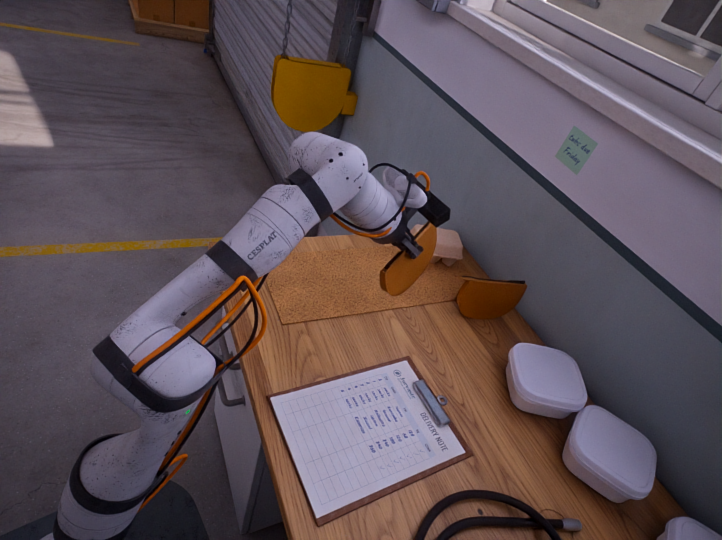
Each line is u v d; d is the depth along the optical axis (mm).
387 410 830
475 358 996
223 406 1313
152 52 3604
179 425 505
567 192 1018
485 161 1234
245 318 907
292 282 1016
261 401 782
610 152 922
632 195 891
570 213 1016
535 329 1134
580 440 817
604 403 986
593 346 996
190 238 2137
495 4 1312
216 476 1387
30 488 1242
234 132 3008
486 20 1178
